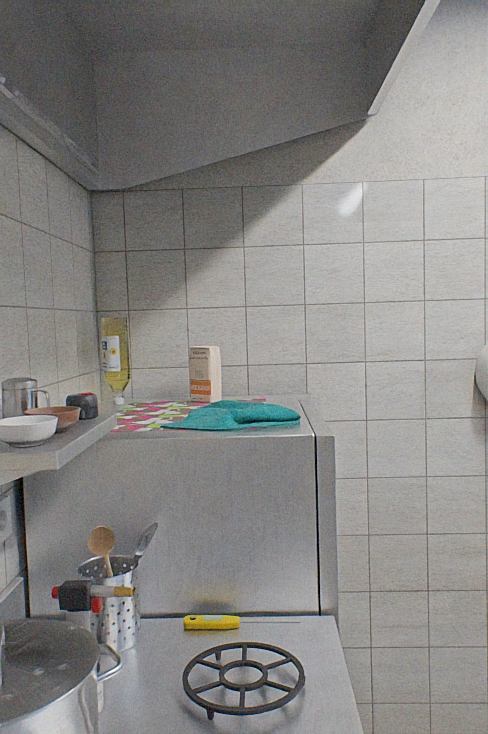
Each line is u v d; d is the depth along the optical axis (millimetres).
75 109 1824
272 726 1016
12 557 1384
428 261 2099
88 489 1396
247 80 2040
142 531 1399
